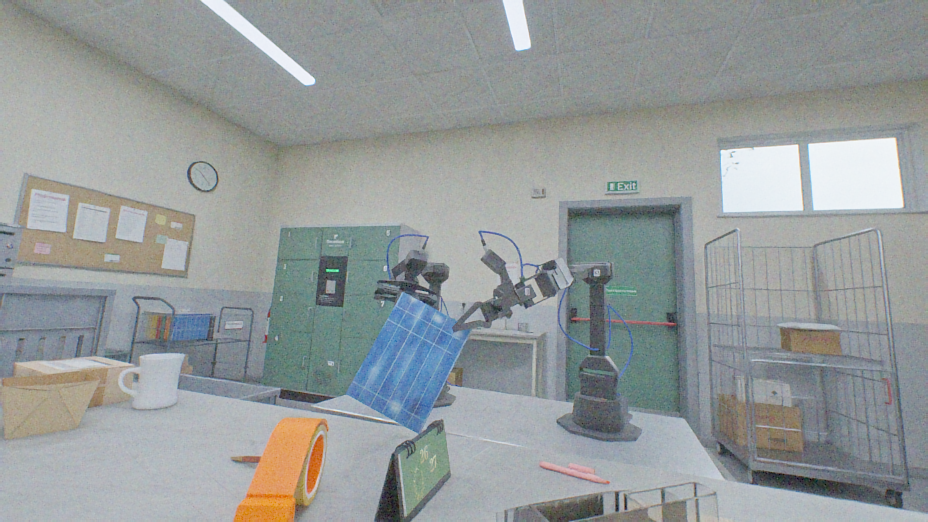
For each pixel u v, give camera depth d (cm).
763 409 263.7
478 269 388.0
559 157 379.6
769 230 314.7
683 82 316.7
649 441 91.1
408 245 384.4
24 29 272.0
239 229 442.6
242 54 309.2
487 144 406.2
